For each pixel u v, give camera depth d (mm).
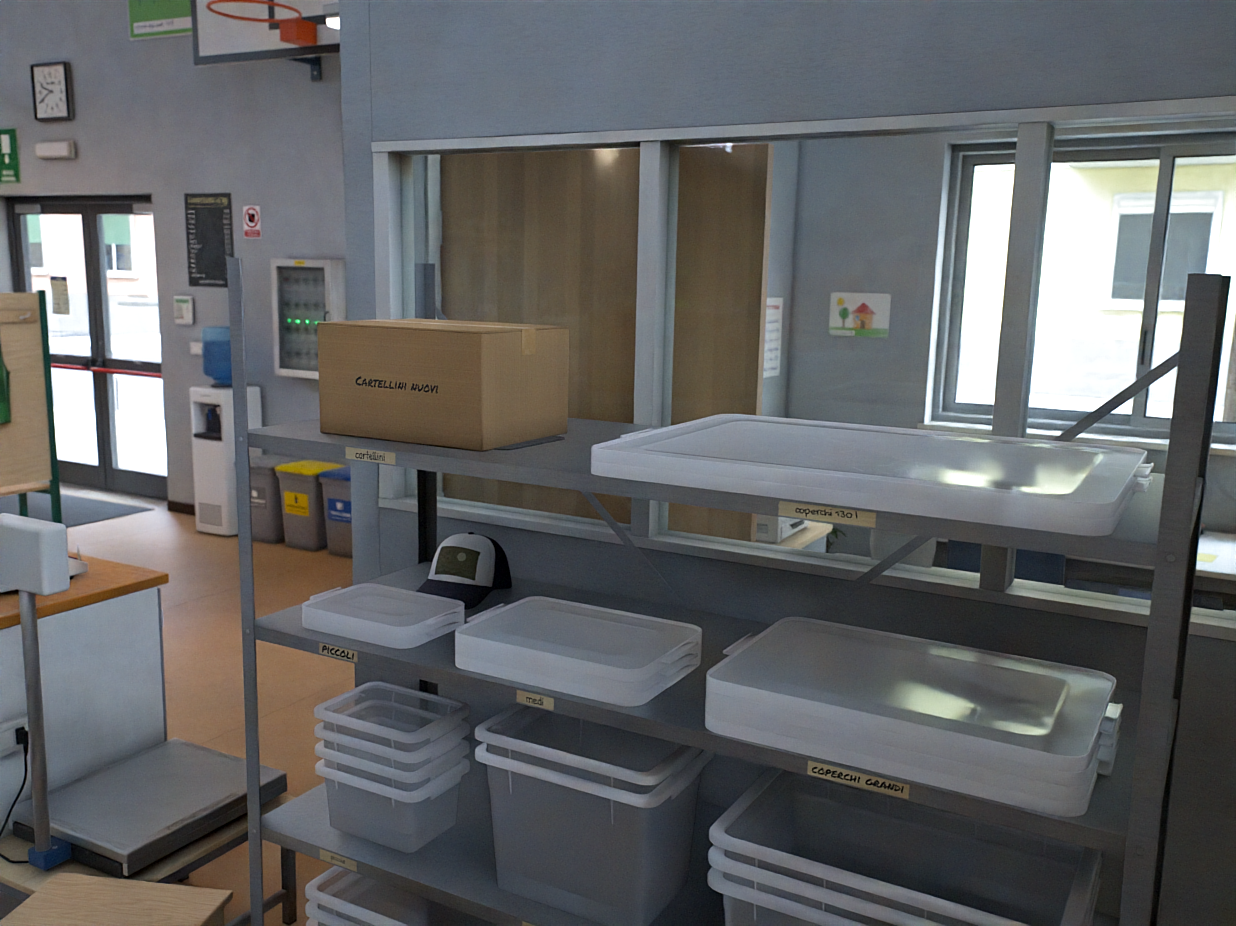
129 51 7651
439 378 2062
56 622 2890
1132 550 1450
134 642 3102
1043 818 1556
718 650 2192
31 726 2590
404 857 2250
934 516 1565
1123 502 1600
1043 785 1555
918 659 1925
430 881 2165
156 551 7003
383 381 2129
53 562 2477
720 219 2732
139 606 3103
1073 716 1692
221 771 3018
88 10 7786
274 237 7251
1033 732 1629
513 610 2223
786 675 1833
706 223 2750
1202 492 1934
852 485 1617
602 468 1823
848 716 1683
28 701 2580
